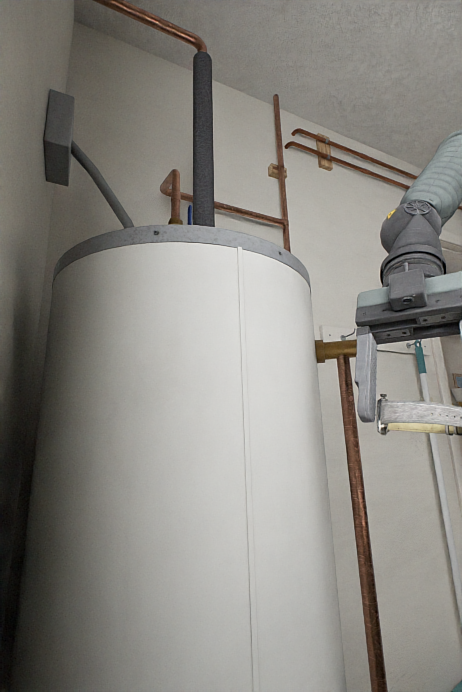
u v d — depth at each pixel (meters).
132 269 0.477
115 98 1.127
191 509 0.400
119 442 0.421
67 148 0.660
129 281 0.473
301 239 1.327
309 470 0.494
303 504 0.468
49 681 0.384
